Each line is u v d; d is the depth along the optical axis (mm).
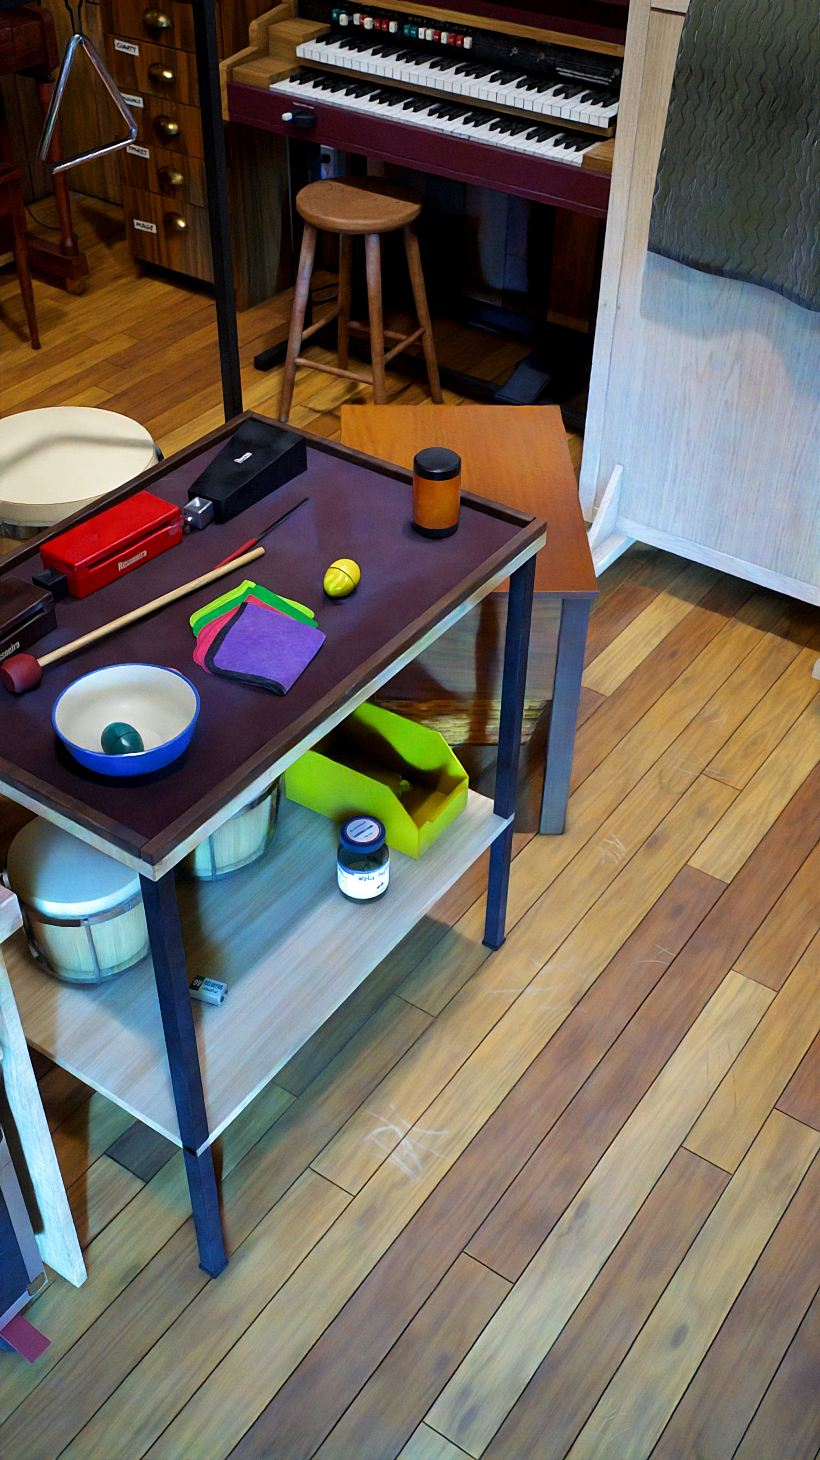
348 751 2254
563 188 3032
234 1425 1759
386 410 2629
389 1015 2240
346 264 3598
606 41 3112
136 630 1659
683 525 2956
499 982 2294
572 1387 1802
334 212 3288
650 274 2691
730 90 2368
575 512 2373
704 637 3007
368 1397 1788
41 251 4186
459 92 3200
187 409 3720
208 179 1814
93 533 1722
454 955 2335
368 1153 2052
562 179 3022
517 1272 1918
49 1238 1846
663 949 2353
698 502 2904
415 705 2440
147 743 1499
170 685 1512
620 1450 1745
